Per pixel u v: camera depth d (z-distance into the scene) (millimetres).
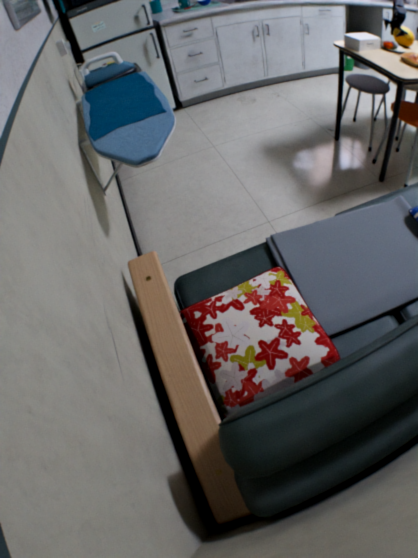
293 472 463
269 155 2010
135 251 1591
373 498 319
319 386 455
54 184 590
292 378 782
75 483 249
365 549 176
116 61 1243
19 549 130
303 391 458
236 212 1783
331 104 2289
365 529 225
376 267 958
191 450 649
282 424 432
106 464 334
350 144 1972
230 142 2151
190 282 1073
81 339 450
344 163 1874
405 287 898
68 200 662
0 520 134
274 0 1857
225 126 2277
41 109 640
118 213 1482
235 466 431
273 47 2229
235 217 1764
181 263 1660
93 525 231
